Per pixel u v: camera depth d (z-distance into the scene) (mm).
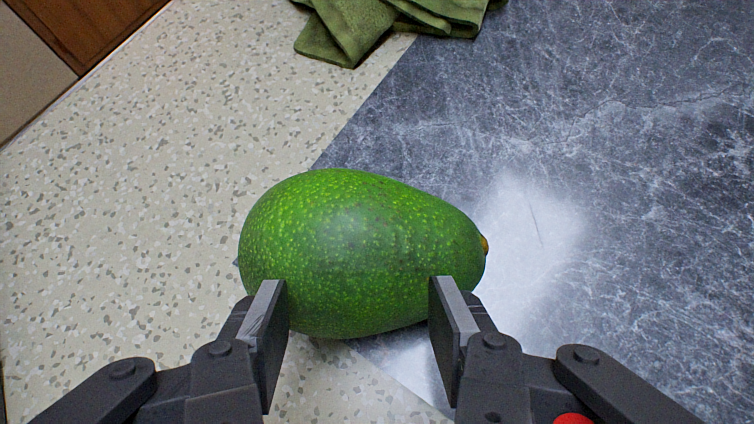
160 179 251
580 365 94
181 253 230
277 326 127
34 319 221
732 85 243
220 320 213
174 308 217
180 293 220
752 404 178
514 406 75
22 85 1285
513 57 265
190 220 238
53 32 1299
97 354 211
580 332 195
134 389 88
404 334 201
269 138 257
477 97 255
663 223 213
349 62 269
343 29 262
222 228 234
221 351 97
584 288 203
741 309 194
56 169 260
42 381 208
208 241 231
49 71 1326
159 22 308
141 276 226
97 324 217
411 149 244
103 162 260
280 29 295
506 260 212
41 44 1275
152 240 235
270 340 117
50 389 206
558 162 232
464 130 246
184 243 232
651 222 214
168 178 251
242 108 268
